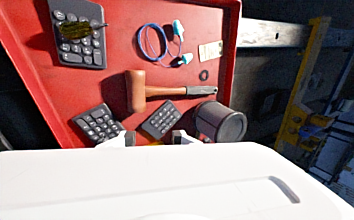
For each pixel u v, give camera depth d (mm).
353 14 2709
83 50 260
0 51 230
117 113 349
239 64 631
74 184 53
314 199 55
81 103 304
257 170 71
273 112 1020
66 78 275
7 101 578
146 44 320
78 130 321
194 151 84
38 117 646
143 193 53
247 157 83
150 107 385
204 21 365
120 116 355
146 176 60
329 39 723
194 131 504
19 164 61
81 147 339
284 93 960
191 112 463
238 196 56
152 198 52
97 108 313
